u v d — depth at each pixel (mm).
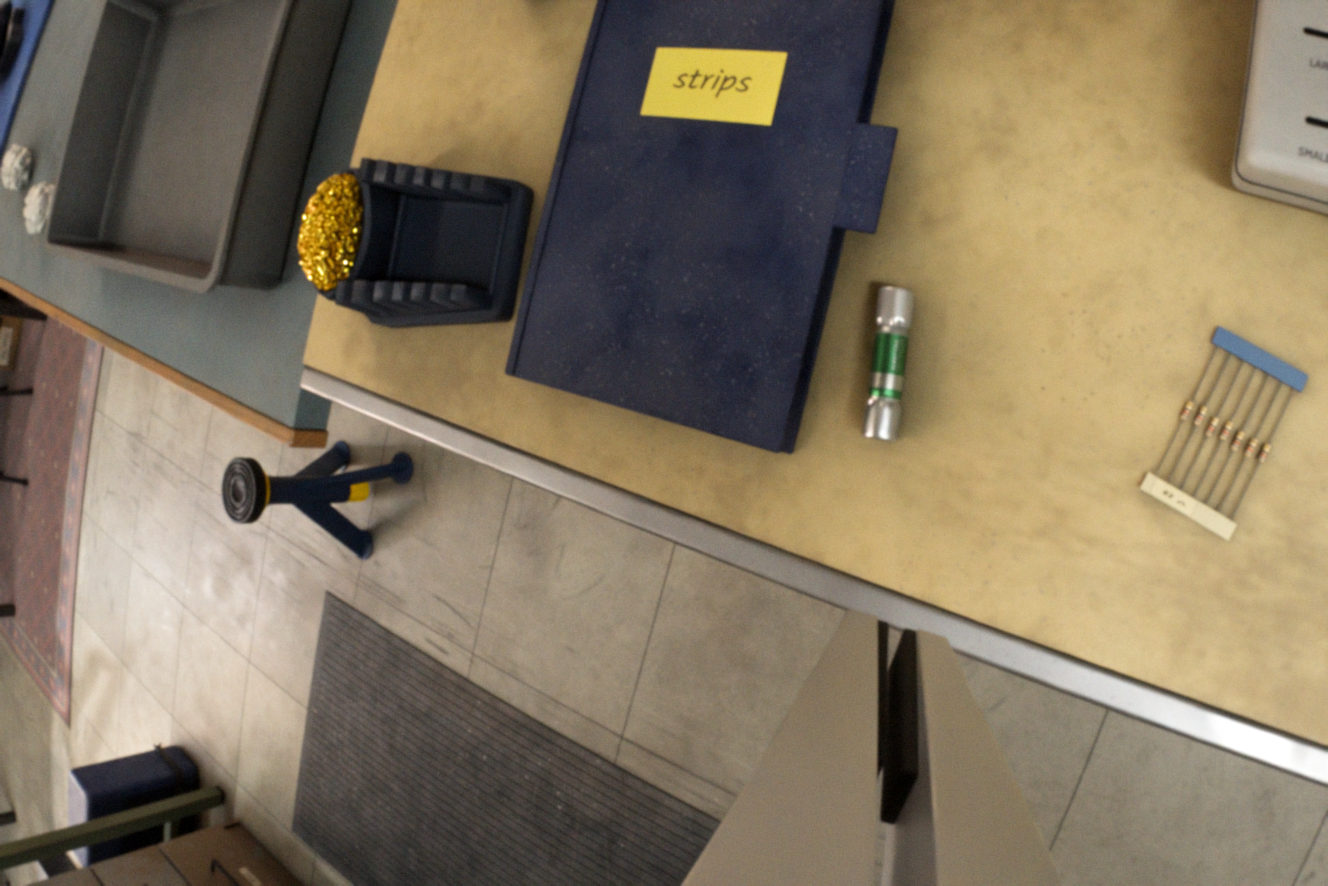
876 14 275
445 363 391
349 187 372
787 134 292
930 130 282
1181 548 237
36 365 2476
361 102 492
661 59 318
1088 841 915
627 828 1241
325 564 1607
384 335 413
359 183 374
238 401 547
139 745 2037
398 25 422
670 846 1202
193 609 1870
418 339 401
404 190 376
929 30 281
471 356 383
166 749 1869
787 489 306
